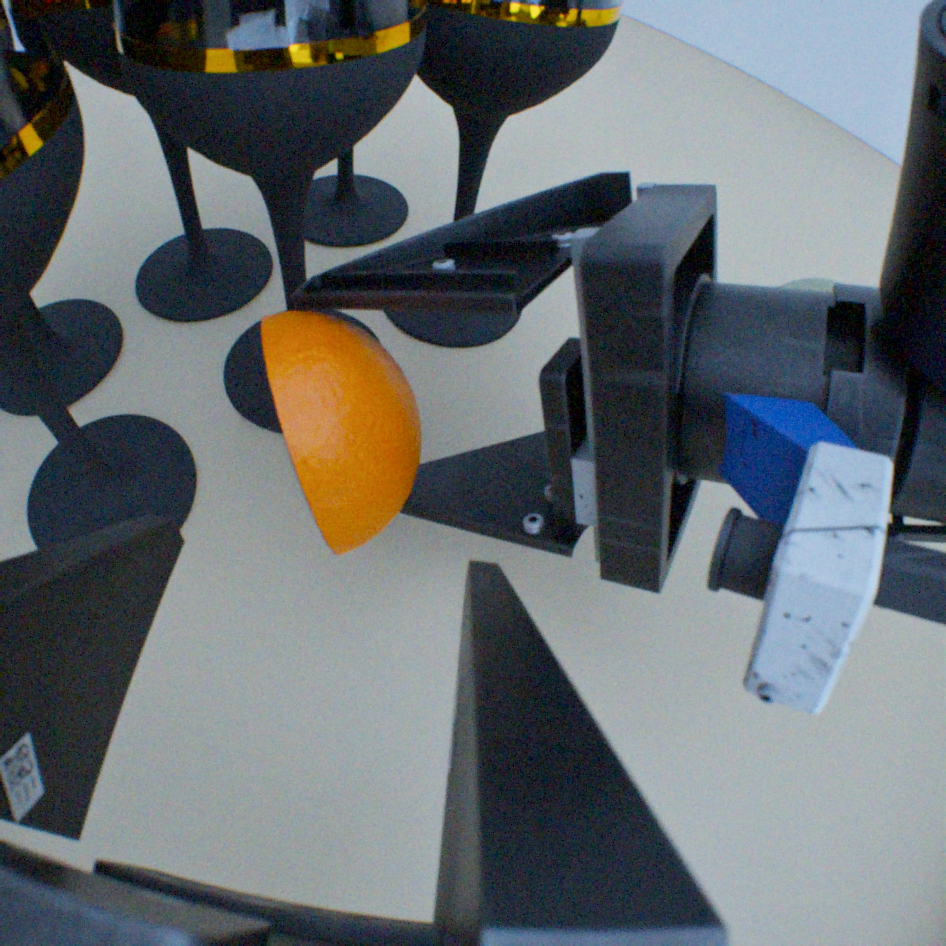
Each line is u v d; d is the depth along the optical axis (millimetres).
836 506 84
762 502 124
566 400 142
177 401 251
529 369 285
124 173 345
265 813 168
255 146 135
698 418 135
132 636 111
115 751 170
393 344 283
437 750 187
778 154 485
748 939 156
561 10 150
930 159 69
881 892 164
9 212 91
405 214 338
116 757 169
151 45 109
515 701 68
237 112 122
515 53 160
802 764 193
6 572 80
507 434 262
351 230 322
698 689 207
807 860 172
